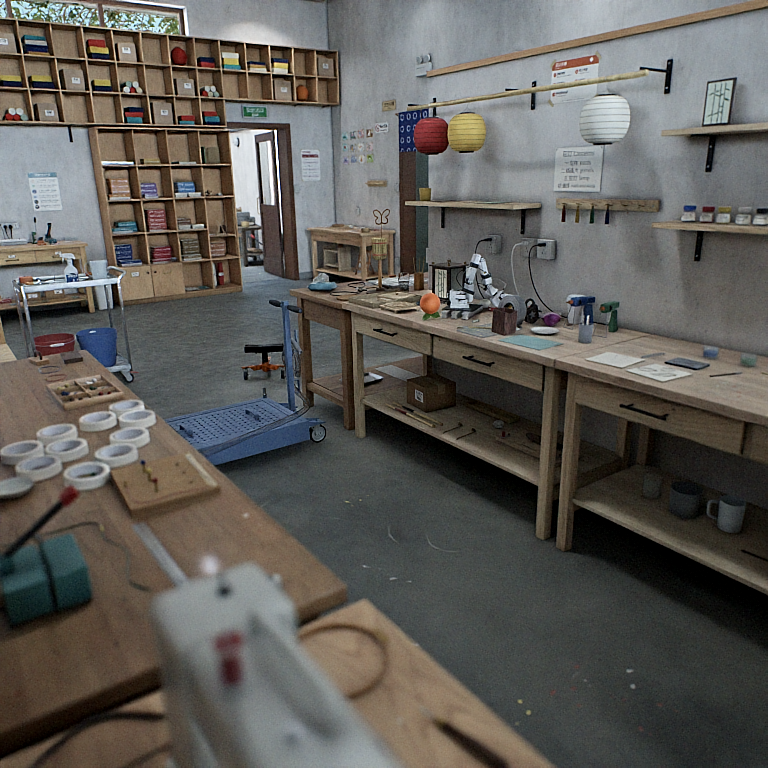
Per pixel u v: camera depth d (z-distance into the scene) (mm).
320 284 4036
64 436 1831
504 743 854
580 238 2958
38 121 7056
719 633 2145
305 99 8833
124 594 1161
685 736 1759
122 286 7859
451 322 3043
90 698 939
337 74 8926
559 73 2879
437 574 2494
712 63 2346
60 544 1194
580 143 2861
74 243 7327
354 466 3435
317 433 3731
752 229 2192
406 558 2602
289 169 9158
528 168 3125
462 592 2383
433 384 3520
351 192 9302
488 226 3416
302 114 9086
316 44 8959
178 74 8026
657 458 2850
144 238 7943
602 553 2607
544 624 2206
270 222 9966
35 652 1023
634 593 2357
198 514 1433
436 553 2632
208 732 582
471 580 2452
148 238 8286
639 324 2795
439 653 2083
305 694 546
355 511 2974
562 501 2574
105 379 2351
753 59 2234
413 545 2692
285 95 8612
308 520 2905
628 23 5438
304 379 4271
